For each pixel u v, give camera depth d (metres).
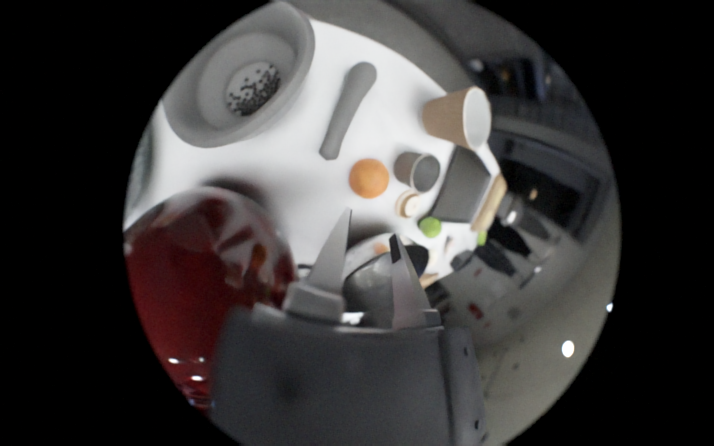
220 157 0.095
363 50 0.086
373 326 1.410
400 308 0.086
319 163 0.178
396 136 0.200
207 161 0.084
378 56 0.098
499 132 1.159
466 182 0.367
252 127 0.058
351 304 0.304
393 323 0.083
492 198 0.501
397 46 0.422
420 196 0.312
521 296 1.029
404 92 0.151
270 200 0.172
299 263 0.267
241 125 0.052
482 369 0.832
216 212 0.058
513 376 0.348
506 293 1.246
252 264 0.069
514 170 2.821
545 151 0.951
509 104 0.806
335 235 0.077
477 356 1.191
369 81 0.104
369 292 0.362
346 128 0.142
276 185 0.165
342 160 0.191
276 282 0.085
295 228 0.220
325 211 0.229
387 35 0.336
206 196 0.056
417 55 0.499
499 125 1.103
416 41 0.390
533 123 0.624
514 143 1.521
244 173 0.129
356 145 0.185
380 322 1.477
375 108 0.158
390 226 0.326
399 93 0.151
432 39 0.367
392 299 0.351
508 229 1.266
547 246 0.779
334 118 0.129
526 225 1.040
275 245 0.108
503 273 1.323
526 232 1.045
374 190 0.206
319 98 0.120
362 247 0.219
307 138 0.149
